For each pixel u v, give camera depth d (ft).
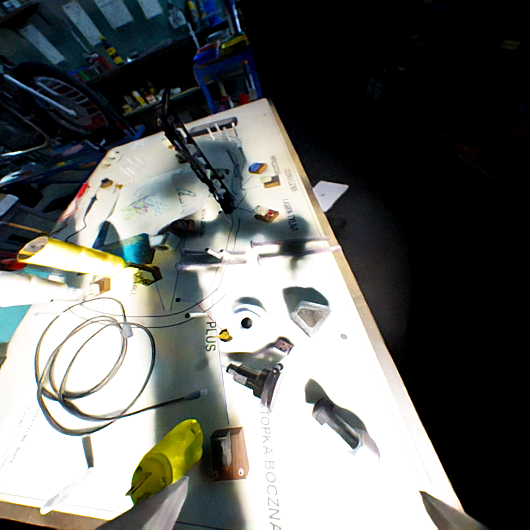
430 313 2.574
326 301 0.679
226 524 0.453
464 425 1.966
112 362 0.765
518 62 2.312
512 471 1.746
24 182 6.072
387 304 2.769
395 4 4.181
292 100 7.814
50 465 0.619
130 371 0.724
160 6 6.078
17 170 6.709
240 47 3.101
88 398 0.709
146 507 0.169
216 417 0.575
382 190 3.968
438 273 2.821
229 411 0.575
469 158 3.234
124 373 0.726
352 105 6.287
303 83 8.557
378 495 0.420
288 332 0.655
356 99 6.444
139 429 0.610
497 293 2.505
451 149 3.476
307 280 0.742
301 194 1.023
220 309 0.770
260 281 0.794
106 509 0.524
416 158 4.220
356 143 5.090
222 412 0.578
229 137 1.669
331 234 0.833
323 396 0.537
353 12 4.534
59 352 0.860
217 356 0.672
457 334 2.380
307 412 0.527
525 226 2.868
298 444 0.497
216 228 1.050
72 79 4.166
